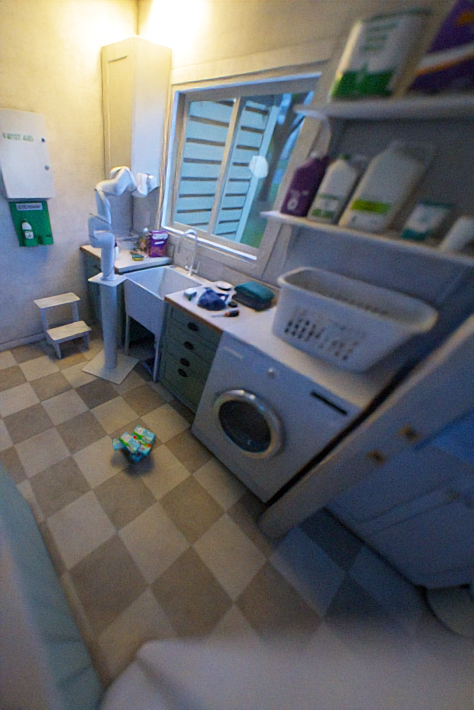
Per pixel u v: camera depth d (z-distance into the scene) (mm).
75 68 1722
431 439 824
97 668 1053
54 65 1656
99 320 2839
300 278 1317
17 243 2115
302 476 1557
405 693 88
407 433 754
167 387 2330
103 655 1083
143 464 1754
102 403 2146
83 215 2298
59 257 2387
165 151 1975
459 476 996
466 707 72
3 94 1597
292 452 1271
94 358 2575
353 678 110
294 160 1368
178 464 1772
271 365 1175
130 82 1649
